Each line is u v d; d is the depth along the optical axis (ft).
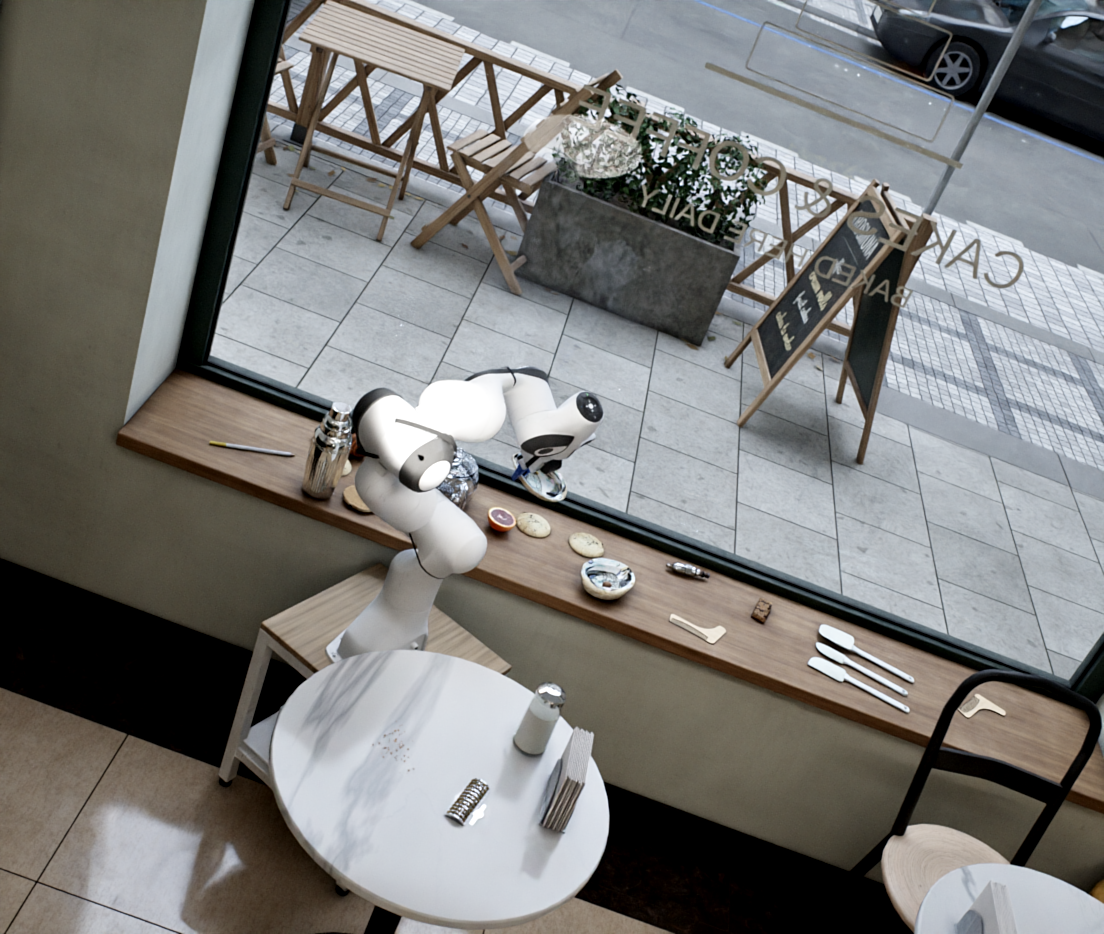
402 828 7.001
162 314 9.810
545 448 8.762
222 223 10.082
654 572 10.640
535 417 8.718
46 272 9.332
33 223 9.160
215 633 10.711
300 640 9.064
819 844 10.887
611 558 10.598
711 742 10.528
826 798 10.640
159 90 8.569
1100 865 10.577
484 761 7.605
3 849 8.819
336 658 8.995
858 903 11.091
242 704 9.451
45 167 8.944
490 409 8.039
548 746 7.884
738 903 10.640
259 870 9.368
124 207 9.004
